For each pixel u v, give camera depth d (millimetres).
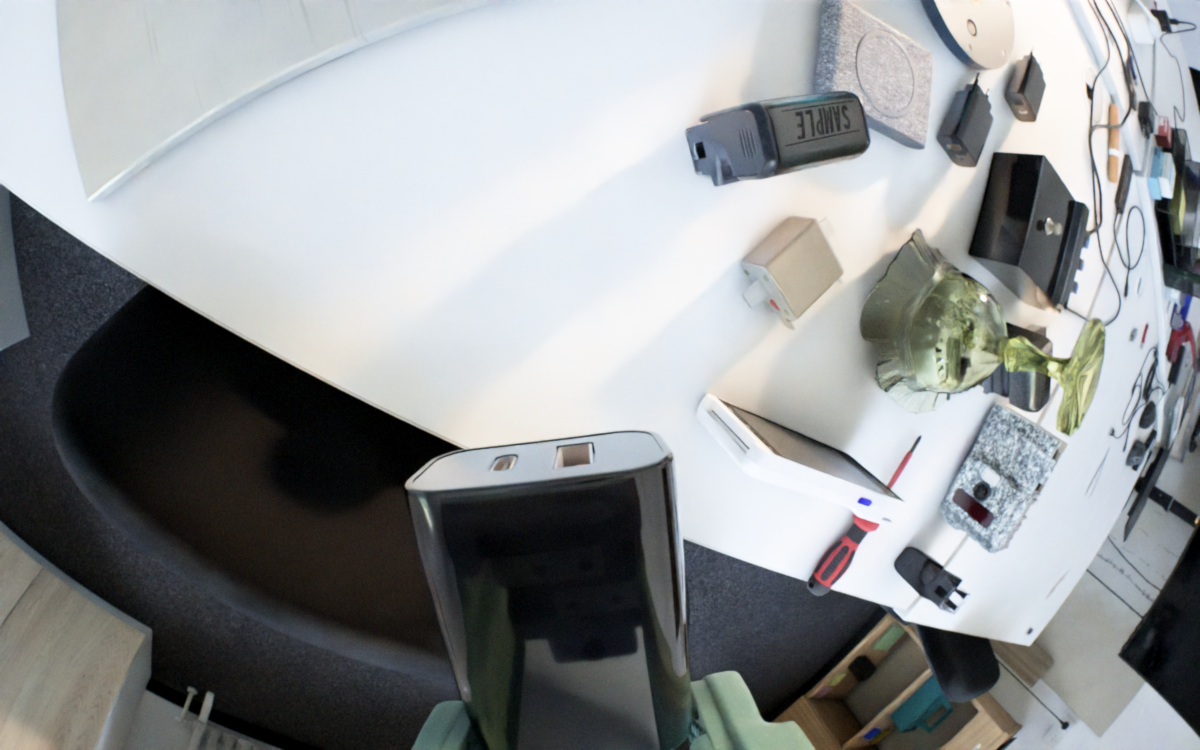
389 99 218
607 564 62
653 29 234
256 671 1199
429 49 213
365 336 259
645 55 239
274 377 291
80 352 178
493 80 227
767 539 390
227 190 211
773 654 1726
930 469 424
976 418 420
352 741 1409
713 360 315
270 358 297
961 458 436
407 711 1389
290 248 232
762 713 1941
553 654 63
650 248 280
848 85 249
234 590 196
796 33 249
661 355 305
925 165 303
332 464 288
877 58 245
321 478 276
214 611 1089
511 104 234
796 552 408
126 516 169
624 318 291
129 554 963
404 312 260
